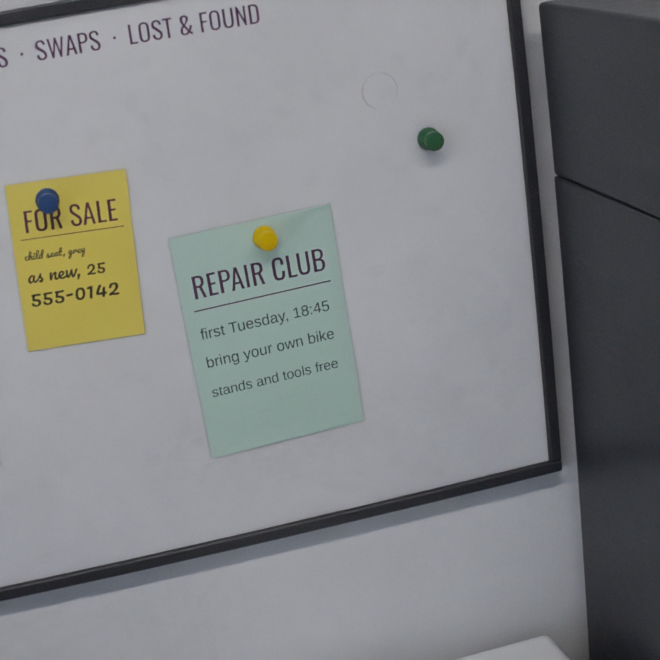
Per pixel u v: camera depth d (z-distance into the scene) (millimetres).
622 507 1257
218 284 1230
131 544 1277
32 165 1161
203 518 1288
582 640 1456
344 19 1197
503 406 1339
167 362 1239
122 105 1168
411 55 1222
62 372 1216
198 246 1216
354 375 1288
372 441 1312
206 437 1268
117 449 1248
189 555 1289
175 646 1332
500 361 1325
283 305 1251
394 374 1300
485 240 1288
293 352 1266
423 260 1277
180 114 1183
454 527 1377
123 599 1305
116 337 1219
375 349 1288
